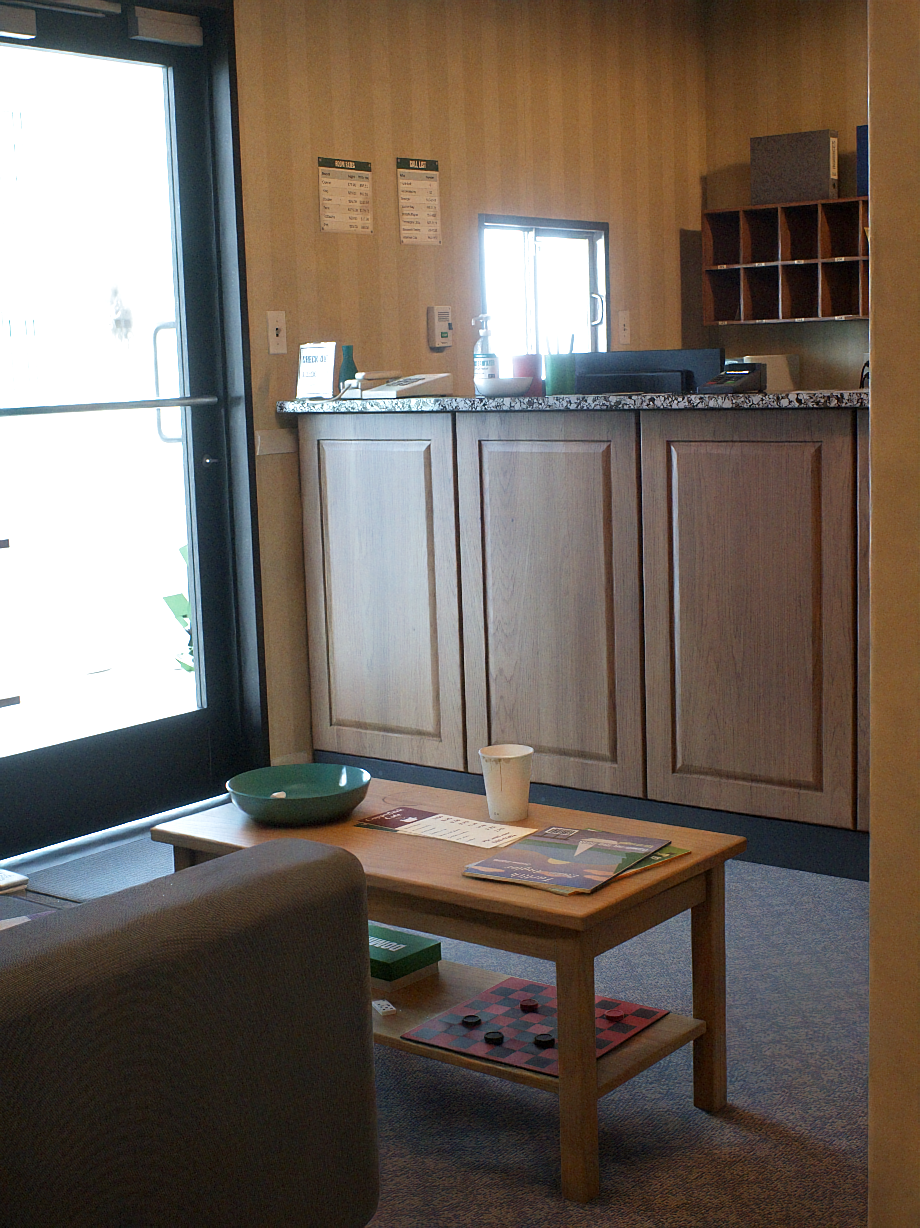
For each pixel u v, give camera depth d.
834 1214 2.366
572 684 4.243
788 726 3.892
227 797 4.762
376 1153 2.126
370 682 4.651
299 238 4.708
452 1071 2.892
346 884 2.046
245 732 4.751
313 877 2.012
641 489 4.066
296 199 4.689
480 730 4.439
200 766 4.689
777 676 3.893
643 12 5.960
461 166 5.234
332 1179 2.055
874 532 0.568
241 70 4.500
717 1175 2.492
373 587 4.600
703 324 6.171
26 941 1.764
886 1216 0.598
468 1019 2.697
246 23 4.503
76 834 4.366
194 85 4.519
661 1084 2.812
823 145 5.890
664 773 4.112
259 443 4.616
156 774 4.566
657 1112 2.708
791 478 3.806
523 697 4.341
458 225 5.240
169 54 4.445
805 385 6.220
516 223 5.461
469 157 5.261
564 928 2.376
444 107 5.154
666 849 2.599
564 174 5.653
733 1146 2.582
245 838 2.757
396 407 4.374
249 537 4.642
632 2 5.903
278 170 4.629
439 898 2.475
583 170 5.736
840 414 3.714
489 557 4.350
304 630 4.820
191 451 4.601
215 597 4.694
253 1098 1.941
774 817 3.946
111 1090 1.775
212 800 4.735
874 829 0.582
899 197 0.547
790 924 3.570
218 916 1.891
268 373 4.648
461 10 5.188
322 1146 2.037
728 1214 2.378
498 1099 2.777
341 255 4.843
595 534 4.144
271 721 4.739
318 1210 2.039
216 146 4.527
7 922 2.317
